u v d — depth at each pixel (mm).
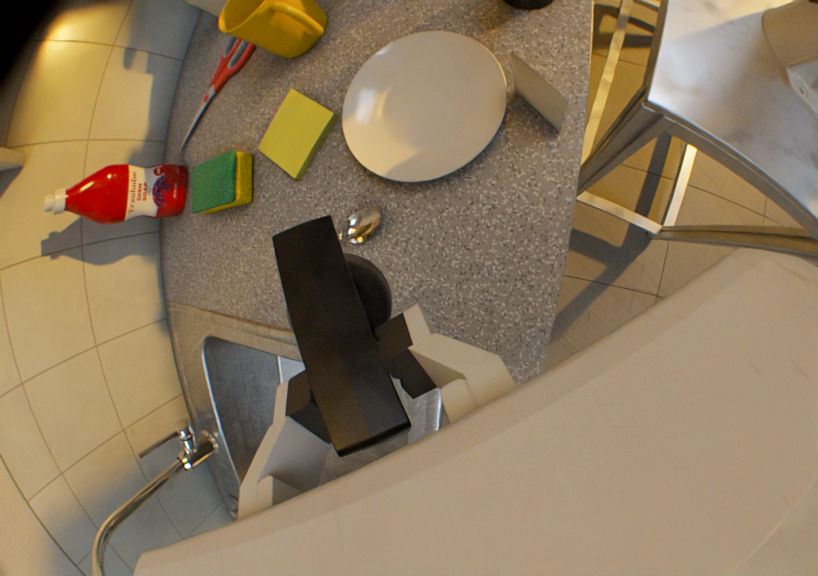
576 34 181
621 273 1073
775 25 103
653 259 1030
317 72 228
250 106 249
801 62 104
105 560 189
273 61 226
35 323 128
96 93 114
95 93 112
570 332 1181
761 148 186
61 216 143
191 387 416
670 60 181
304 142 246
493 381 57
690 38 163
